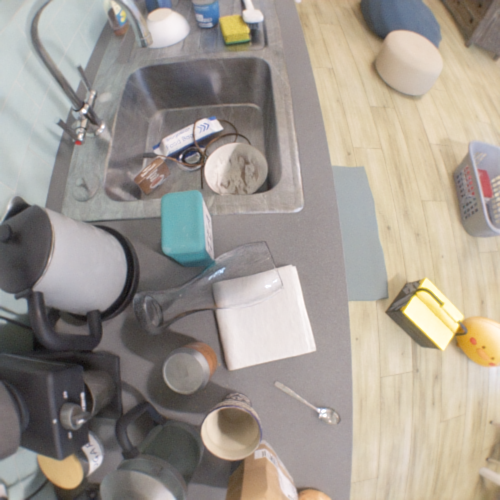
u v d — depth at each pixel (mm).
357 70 1758
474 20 1662
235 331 458
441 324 1132
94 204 525
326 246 504
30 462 342
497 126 1679
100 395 419
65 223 328
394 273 1402
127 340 464
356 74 1747
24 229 281
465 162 1380
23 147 442
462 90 1758
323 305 479
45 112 498
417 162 1569
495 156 1372
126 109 626
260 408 436
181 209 396
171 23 607
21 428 231
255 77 687
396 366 1282
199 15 624
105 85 608
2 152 384
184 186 720
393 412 1221
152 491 233
